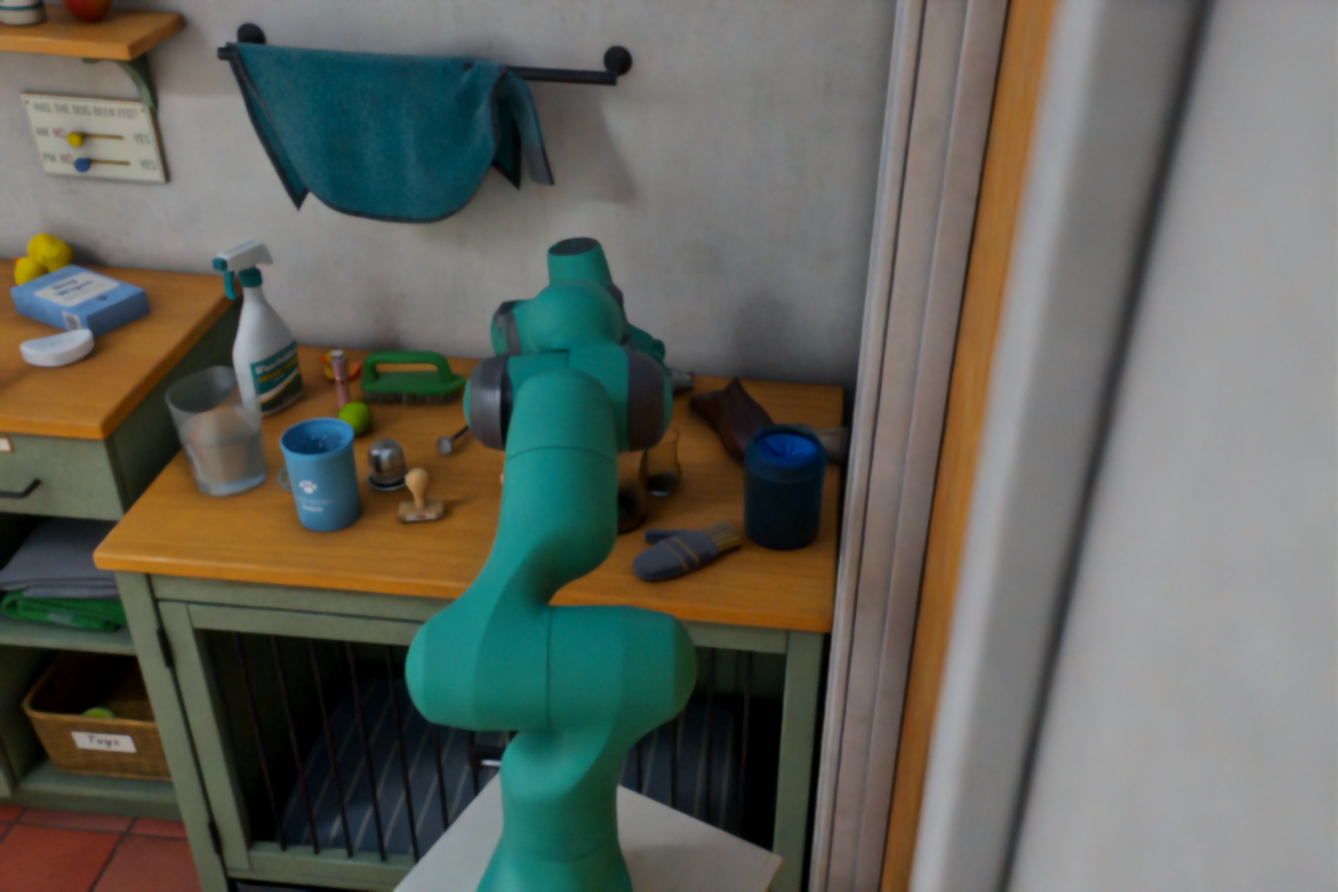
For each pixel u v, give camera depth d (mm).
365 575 1711
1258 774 186
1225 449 211
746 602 1672
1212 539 214
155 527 1792
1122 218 265
